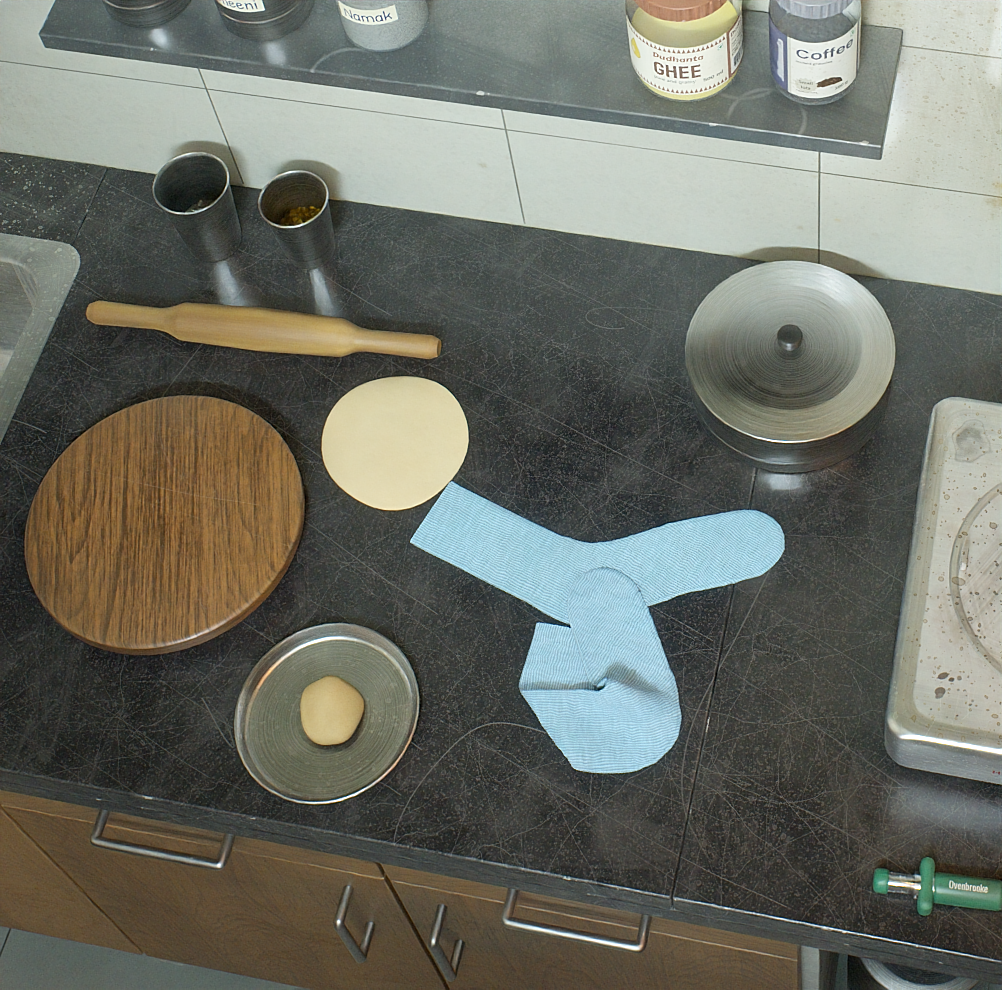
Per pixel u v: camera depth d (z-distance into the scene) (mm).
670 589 1802
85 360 1971
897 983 2143
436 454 1890
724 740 1723
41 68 1989
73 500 1842
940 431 1785
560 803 1697
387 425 1910
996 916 1629
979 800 1684
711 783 1701
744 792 1696
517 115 1894
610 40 1686
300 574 1829
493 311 1985
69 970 2445
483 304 1991
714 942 1817
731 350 1867
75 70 1980
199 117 2004
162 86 1973
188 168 2001
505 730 1736
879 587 1799
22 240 2057
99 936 2314
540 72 1668
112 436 1880
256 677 1764
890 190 1874
